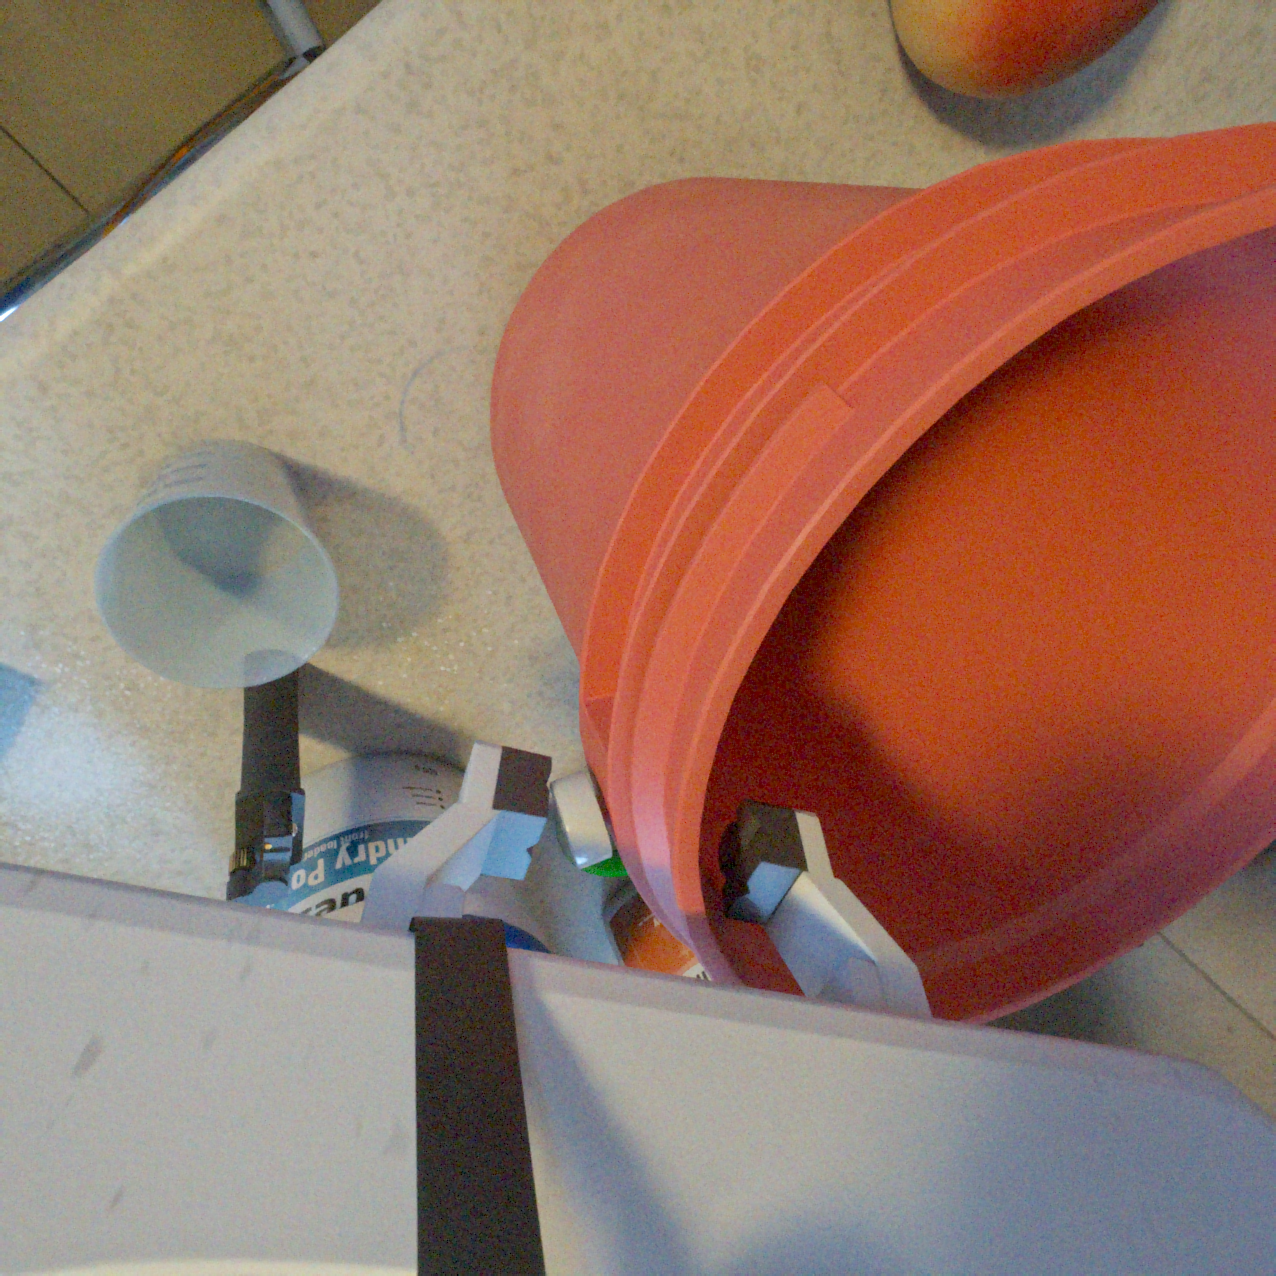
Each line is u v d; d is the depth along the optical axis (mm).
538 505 216
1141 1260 109
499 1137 90
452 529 303
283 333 254
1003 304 110
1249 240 129
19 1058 87
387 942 109
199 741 314
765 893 158
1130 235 112
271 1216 83
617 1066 105
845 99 272
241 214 235
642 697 130
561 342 217
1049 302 100
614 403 175
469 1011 102
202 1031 93
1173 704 218
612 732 138
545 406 215
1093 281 101
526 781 149
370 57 227
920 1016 128
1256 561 200
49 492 254
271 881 234
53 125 893
